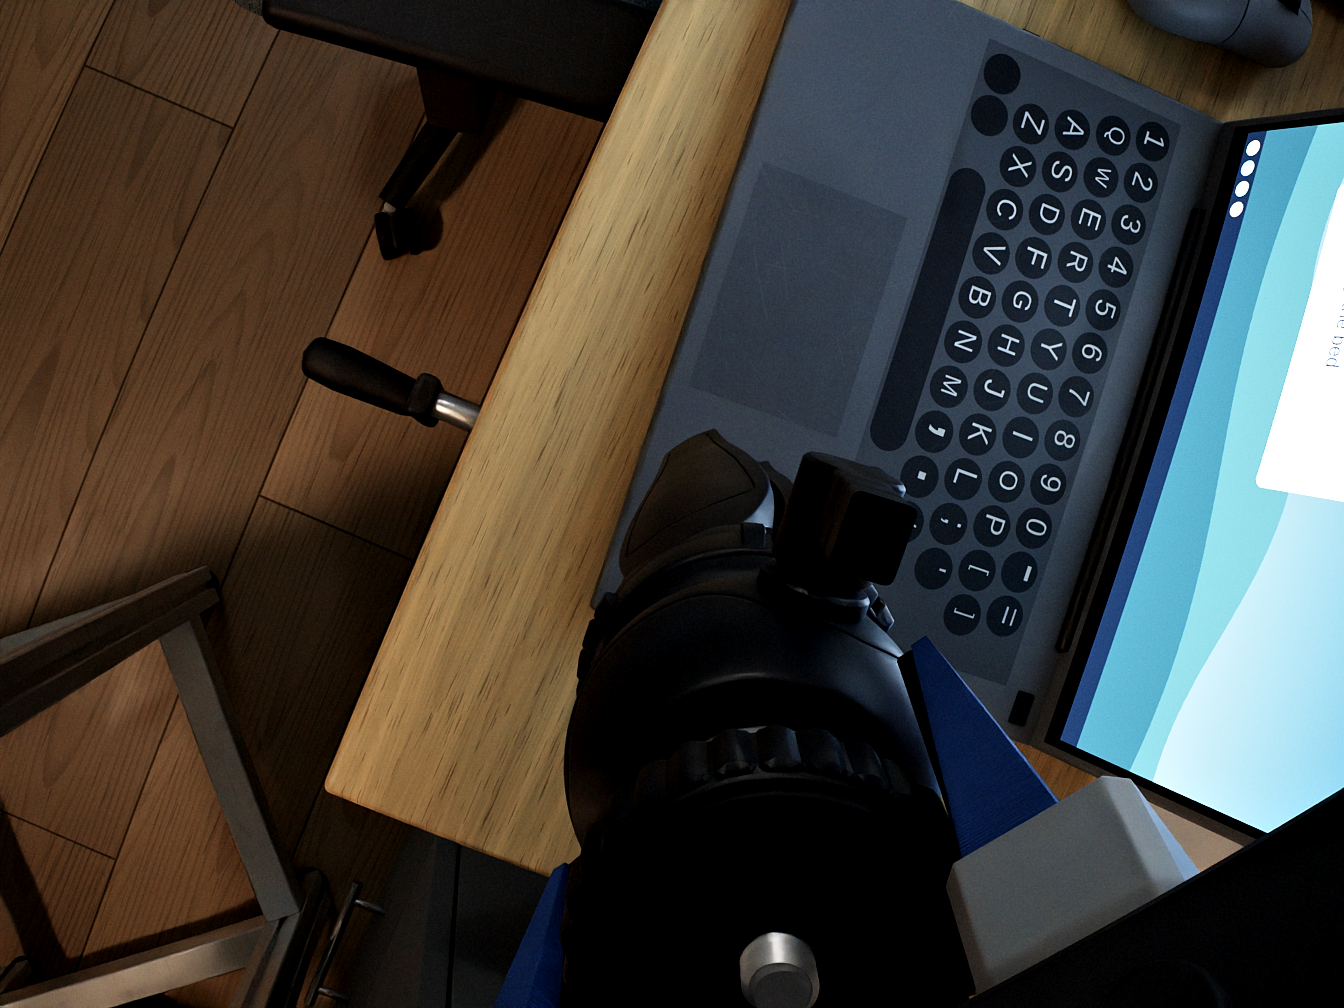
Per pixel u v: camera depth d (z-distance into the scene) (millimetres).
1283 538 446
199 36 1172
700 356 503
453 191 1217
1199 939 50
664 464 277
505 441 507
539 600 513
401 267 1215
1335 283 453
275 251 1197
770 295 506
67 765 1201
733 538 152
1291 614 434
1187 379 510
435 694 510
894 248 511
